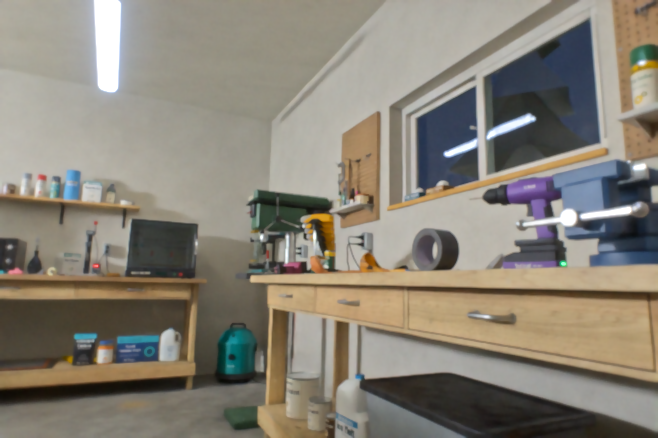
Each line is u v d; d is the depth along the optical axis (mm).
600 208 603
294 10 2707
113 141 3858
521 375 1501
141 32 2987
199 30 2947
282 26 2879
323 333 2975
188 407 2898
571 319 738
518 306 839
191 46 3151
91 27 2942
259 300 4260
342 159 2892
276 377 2274
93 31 2989
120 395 3158
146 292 3284
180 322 3908
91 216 3702
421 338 2012
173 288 3374
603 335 687
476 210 1766
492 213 1687
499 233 1646
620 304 668
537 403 1220
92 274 3188
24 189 3384
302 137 3699
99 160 3787
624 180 608
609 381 1233
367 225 2560
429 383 1426
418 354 2022
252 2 2639
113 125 3875
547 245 924
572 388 1331
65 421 2558
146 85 3801
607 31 1331
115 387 3387
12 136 3523
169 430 2446
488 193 1047
